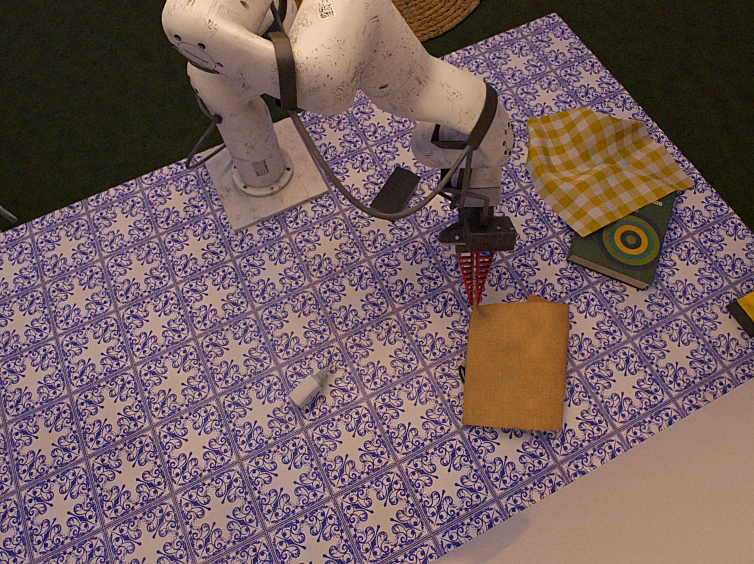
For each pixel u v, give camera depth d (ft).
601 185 3.118
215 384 2.822
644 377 2.772
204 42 1.460
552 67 3.658
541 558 1.672
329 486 2.600
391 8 1.606
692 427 2.366
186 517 2.559
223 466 2.651
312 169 3.313
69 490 2.623
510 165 3.336
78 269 3.123
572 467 2.603
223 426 2.731
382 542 2.492
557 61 3.679
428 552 2.470
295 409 2.757
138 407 2.783
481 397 2.610
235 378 2.832
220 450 2.683
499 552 2.002
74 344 2.934
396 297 2.995
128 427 2.742
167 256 3.142
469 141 1.924
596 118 3.259
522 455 2.633
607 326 2.891
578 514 1.951
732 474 1.509
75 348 2.924
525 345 2.627
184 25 1.433
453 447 2.658
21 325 2.989
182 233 3.202
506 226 2.257
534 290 2.989
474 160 2.137
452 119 1.885
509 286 3.003
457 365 2.827
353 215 3.220
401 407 2.746
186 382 2.830
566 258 3.044
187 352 2.898
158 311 3.001
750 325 2.798
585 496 2.160
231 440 2.702
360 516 2.541
